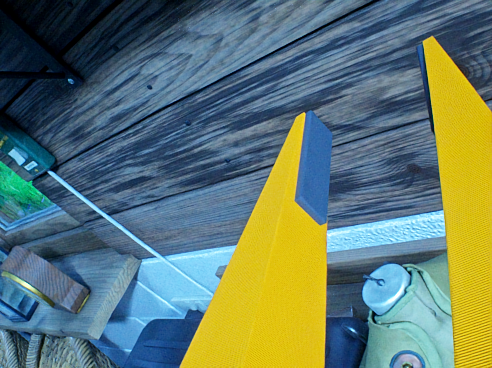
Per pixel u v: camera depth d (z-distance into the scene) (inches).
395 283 13.46
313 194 4.69
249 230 4.47
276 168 4.96
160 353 26.30
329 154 5.29
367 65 17.27
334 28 16.66
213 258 33.38
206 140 24.02
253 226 4.48
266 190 4.78
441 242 22.16
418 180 20.62
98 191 32.46
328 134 5.47
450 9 14.46
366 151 20.53
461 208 2.92
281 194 4.54
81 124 27.05
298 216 4.51
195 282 36.17
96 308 36.46
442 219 21.84
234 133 22.85
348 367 17.84
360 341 18.33
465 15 14.40
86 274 41.94
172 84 21.83
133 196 31.12
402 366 13.38
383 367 13.57
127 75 22.49
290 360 3.63
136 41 20.61
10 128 29.32
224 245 31.50
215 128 23.09
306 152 4.94
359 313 25.62
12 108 28.61
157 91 22.57
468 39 14.96
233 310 3.79
